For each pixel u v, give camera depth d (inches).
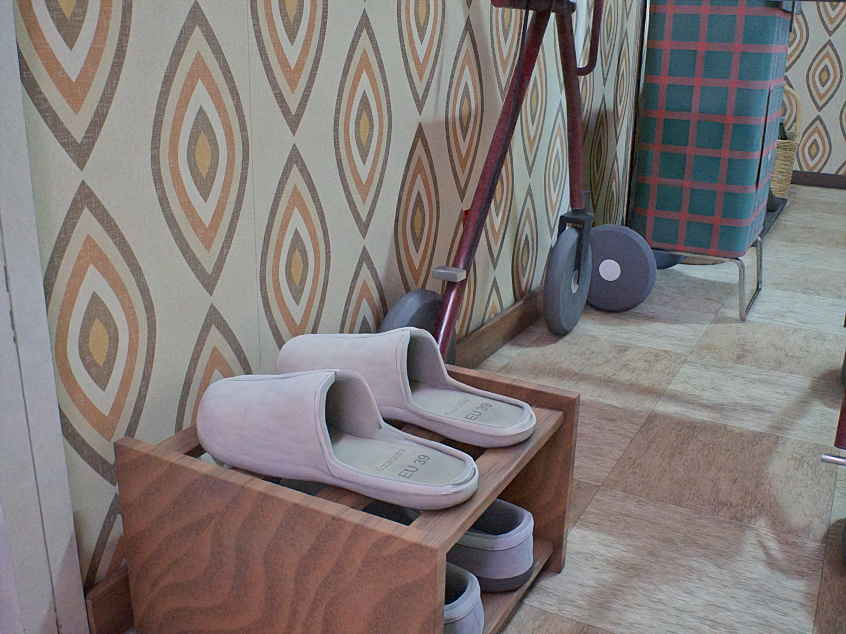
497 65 49.46
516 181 55.06
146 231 27.44
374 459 25.82
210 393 27.63
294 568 24.08
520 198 56.18
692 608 30.99
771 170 65.63
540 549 32.09
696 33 57.21
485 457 27.35
